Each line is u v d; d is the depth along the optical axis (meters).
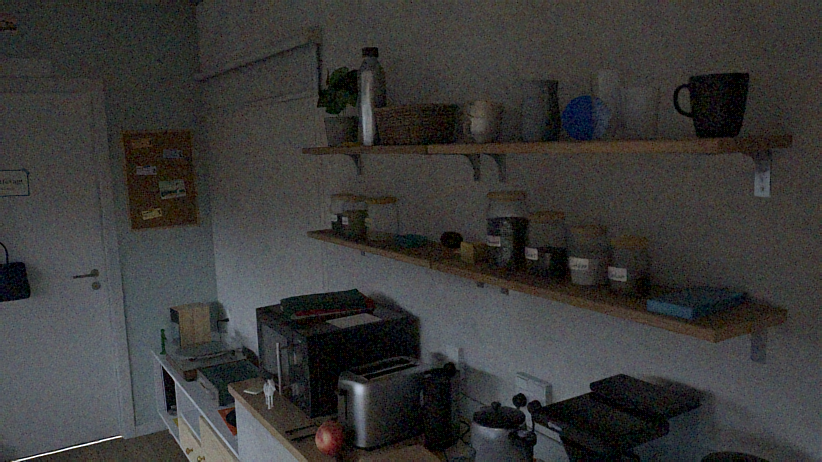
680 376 1.398
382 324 2.171
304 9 2.804
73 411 4.092
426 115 2.039
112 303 4.070
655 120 1.388
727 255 1.280
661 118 1.375
